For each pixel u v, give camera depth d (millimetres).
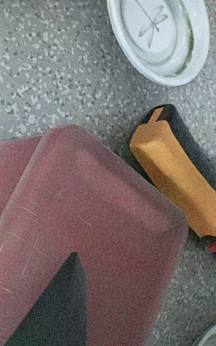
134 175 195
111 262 187
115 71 293
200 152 300
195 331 337
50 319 95
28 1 252
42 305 100
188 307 332
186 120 337
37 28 255
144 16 301
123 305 191
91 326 179
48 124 258
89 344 178
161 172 287
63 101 265
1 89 239
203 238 324
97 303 182
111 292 187
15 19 246
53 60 262
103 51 287
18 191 168
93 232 182
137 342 193
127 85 299
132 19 293
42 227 165
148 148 279
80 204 178
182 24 324
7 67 242
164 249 207
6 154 200
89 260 180
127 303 192
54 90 261
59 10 266
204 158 302
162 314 313
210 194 301
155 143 277
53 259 169
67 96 267
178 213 213
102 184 186
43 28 258
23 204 161
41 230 165
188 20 325
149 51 302
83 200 179
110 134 288
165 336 314
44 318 96
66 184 174
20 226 158
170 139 282
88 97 277
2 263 153
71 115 269
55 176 169
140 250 199
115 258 189
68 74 268
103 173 185
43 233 166
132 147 289
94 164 181
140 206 198
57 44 264
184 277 330
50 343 91
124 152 295
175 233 211
